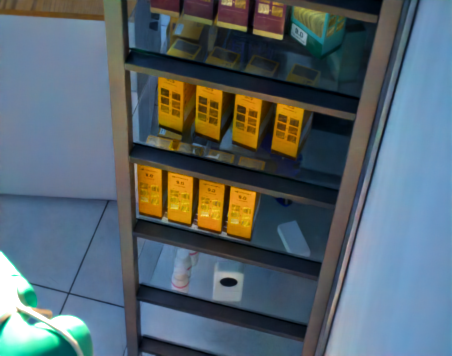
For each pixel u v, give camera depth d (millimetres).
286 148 1696
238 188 1760
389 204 902
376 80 1413
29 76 2584
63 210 2975
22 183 2955
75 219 2955
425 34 952
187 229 1899
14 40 2481
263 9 1528
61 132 2759
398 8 1302
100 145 2799
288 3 1345
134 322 2170
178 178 1783
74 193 2985
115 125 1650
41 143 2801
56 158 2853
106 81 2588
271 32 1561
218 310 2069
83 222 2949
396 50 1424
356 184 1605
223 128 1721
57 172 2905
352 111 1481
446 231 420
